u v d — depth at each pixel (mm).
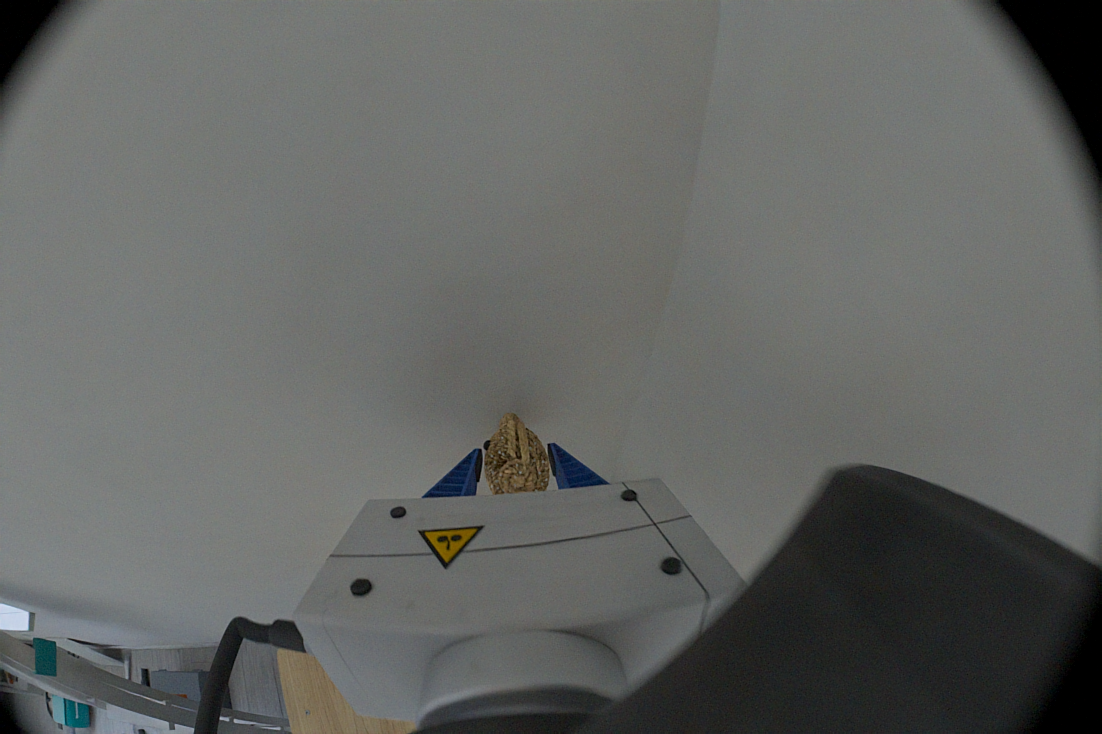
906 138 50
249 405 164
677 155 138
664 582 78
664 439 296
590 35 86
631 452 388
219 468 191
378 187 111
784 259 120
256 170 86
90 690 204
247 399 160
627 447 396
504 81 95
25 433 83
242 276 112
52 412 91
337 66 72
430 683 62
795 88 76
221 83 58
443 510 120
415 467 281
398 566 90
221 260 103
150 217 75
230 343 131
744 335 163
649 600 73
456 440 270
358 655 70
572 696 55
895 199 63
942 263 56
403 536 104
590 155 128
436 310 168
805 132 83
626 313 220
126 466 148
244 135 75
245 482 214
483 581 84
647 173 142
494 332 194
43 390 81
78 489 135
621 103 112
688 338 215
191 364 128
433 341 183
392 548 98
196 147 68
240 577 369
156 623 503
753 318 152
